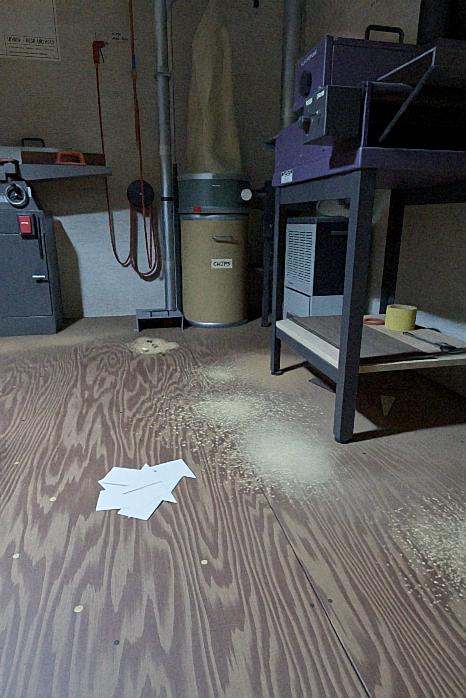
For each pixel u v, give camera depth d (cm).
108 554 79.8
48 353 199.8
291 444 119.0
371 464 109.4
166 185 236.4
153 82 248.3
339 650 62.1
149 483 100.4
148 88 248.6
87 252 264.8
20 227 211.7
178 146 260.3
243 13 249.2
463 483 101.6
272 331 169.2
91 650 62.0
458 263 150.8
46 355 196.8
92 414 137.2
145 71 246.0
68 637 63.9
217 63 221.6
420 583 73.6
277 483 101.4
